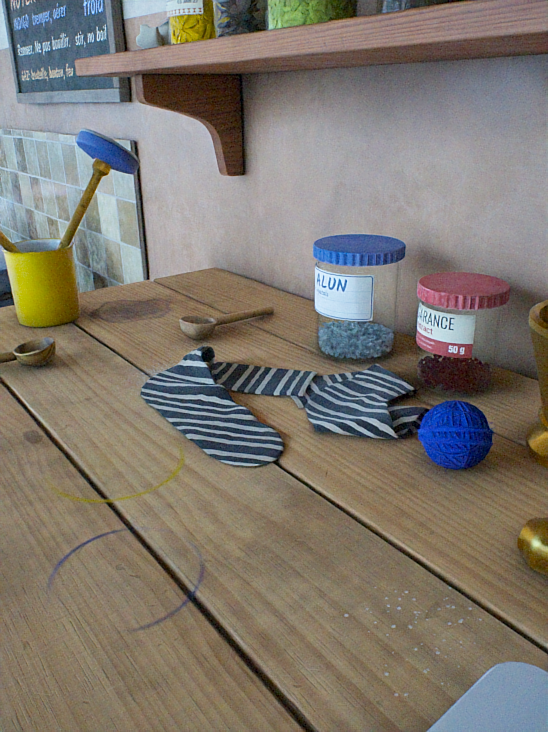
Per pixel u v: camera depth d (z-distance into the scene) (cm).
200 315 87.5
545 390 49.7
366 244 68.9
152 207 128.7
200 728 30.2
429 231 73.7
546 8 37.1
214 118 94.0
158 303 92.9
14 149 187.6
